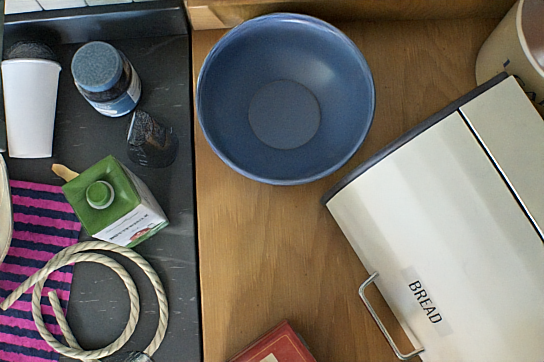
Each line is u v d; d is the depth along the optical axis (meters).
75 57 0.791
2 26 0.384
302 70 0.894
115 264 0.855
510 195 0.699
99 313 0.855
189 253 0.869
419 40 0.923
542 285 0.684
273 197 0.883
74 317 0.854
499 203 0.699
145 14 0.848
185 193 0.884
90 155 0.894
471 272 0.708
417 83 0.911
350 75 0.857
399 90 0.910
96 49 0.793
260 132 0.890
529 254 0.689
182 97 0.909
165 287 0.861
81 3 0.827
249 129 0.888
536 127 0.710
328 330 0.850
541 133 0.709
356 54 0.823
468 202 0.706
